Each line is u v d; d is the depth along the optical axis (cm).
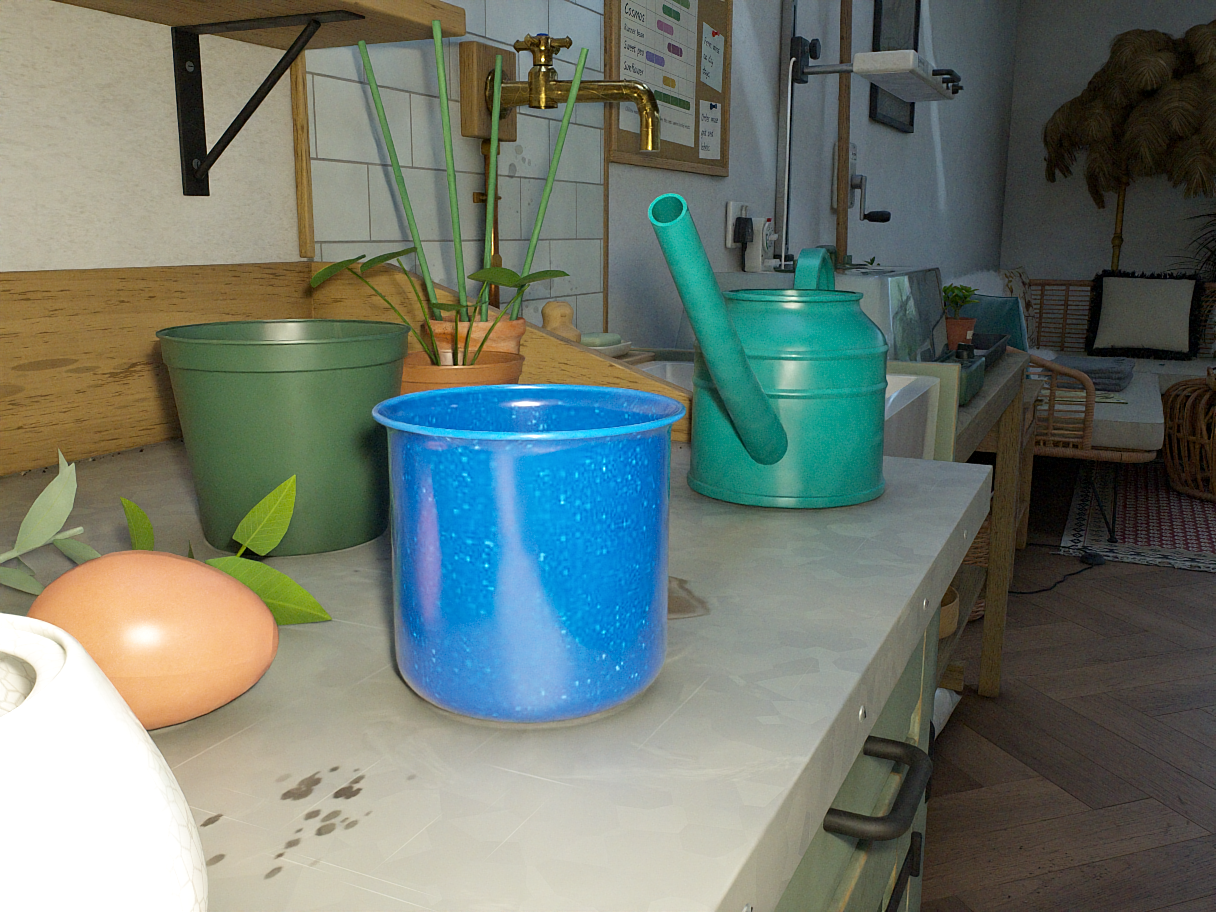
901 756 58.4
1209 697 256.8
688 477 71.1
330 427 54.7
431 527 35.6
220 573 36.9
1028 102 602.9
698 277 46.9
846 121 255.4
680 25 175.4
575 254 149.2
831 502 65.7
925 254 402.0
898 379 134.9
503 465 34.3
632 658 37.2
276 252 98.9
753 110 213.8
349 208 105.8
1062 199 604.5
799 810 34.3
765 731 36.7
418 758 34.7
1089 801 209.6
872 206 315.8
